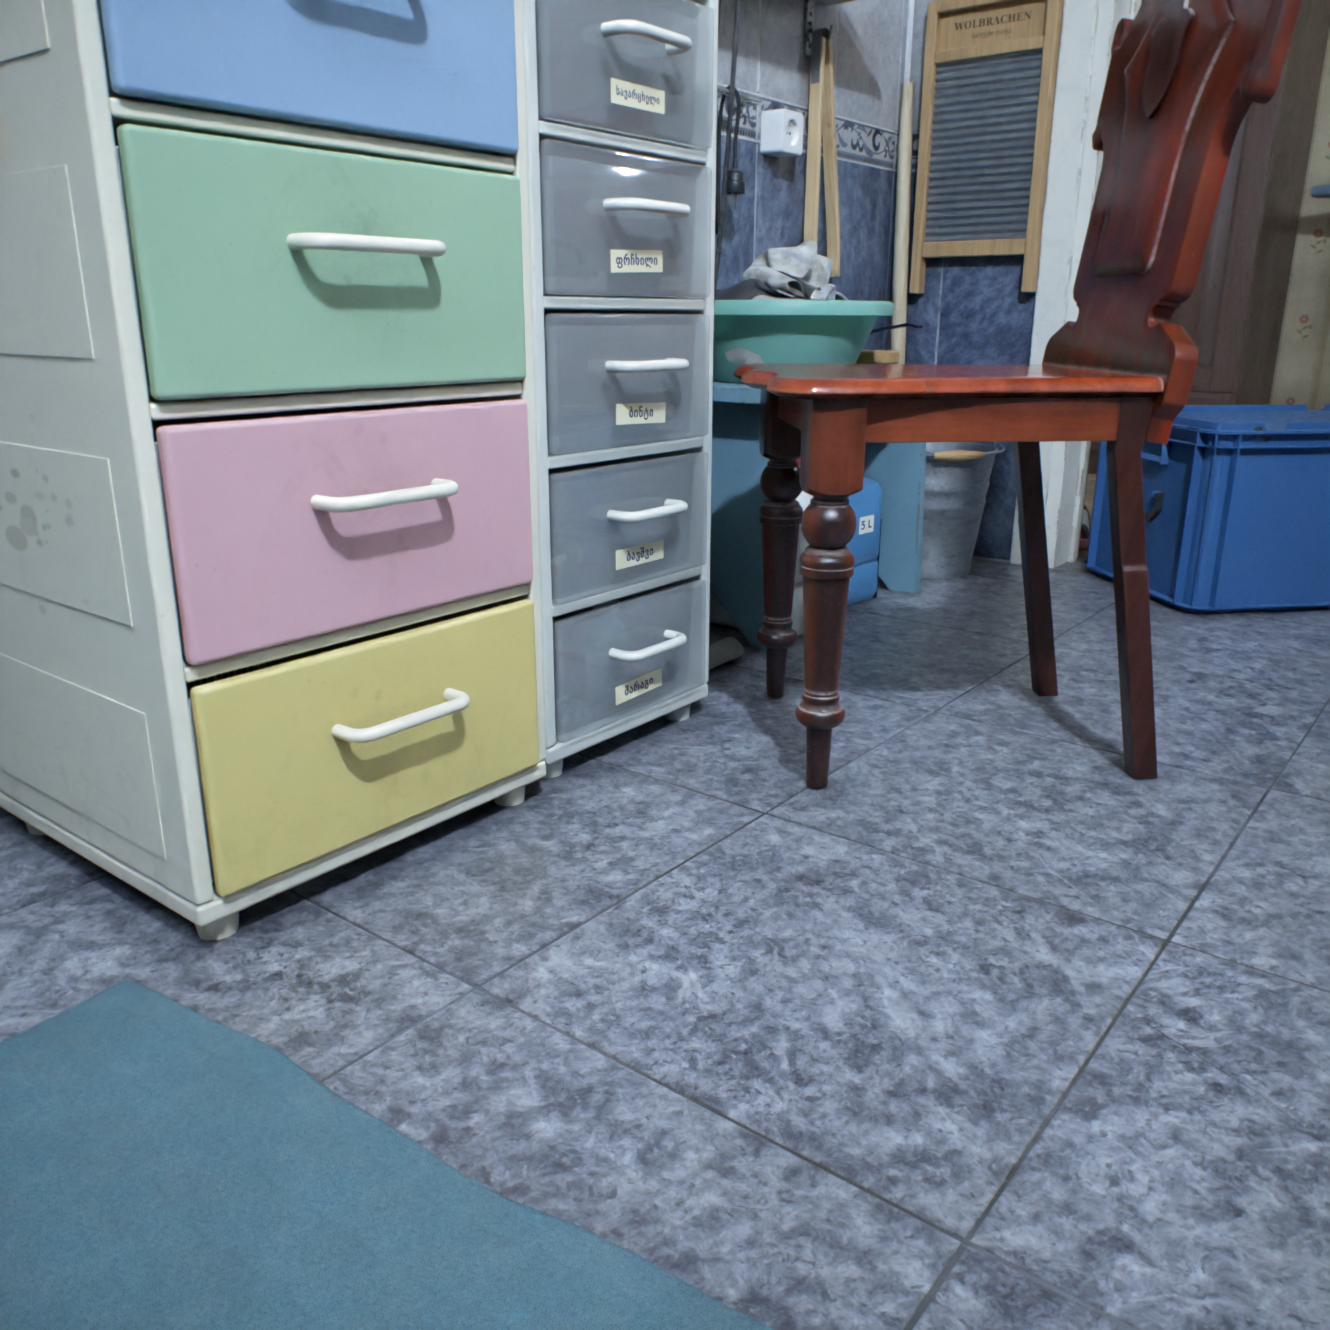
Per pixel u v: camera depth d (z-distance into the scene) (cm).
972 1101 74.3
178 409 80.5
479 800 112.2
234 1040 78.7
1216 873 105.0
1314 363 369.8
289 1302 58.4
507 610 109.3
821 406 109.2
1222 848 109.9
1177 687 157.6
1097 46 204.1
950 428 112.7
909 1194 66.4
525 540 109.4
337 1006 84.3
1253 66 103.5
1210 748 135.4
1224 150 109.8
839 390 107.3
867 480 198.4
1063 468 225.6
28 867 105.1
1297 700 152.4
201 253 78.7
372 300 90.5
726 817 116.3
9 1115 71.6
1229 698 153.1
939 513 216.3
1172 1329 57.6
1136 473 116.0
